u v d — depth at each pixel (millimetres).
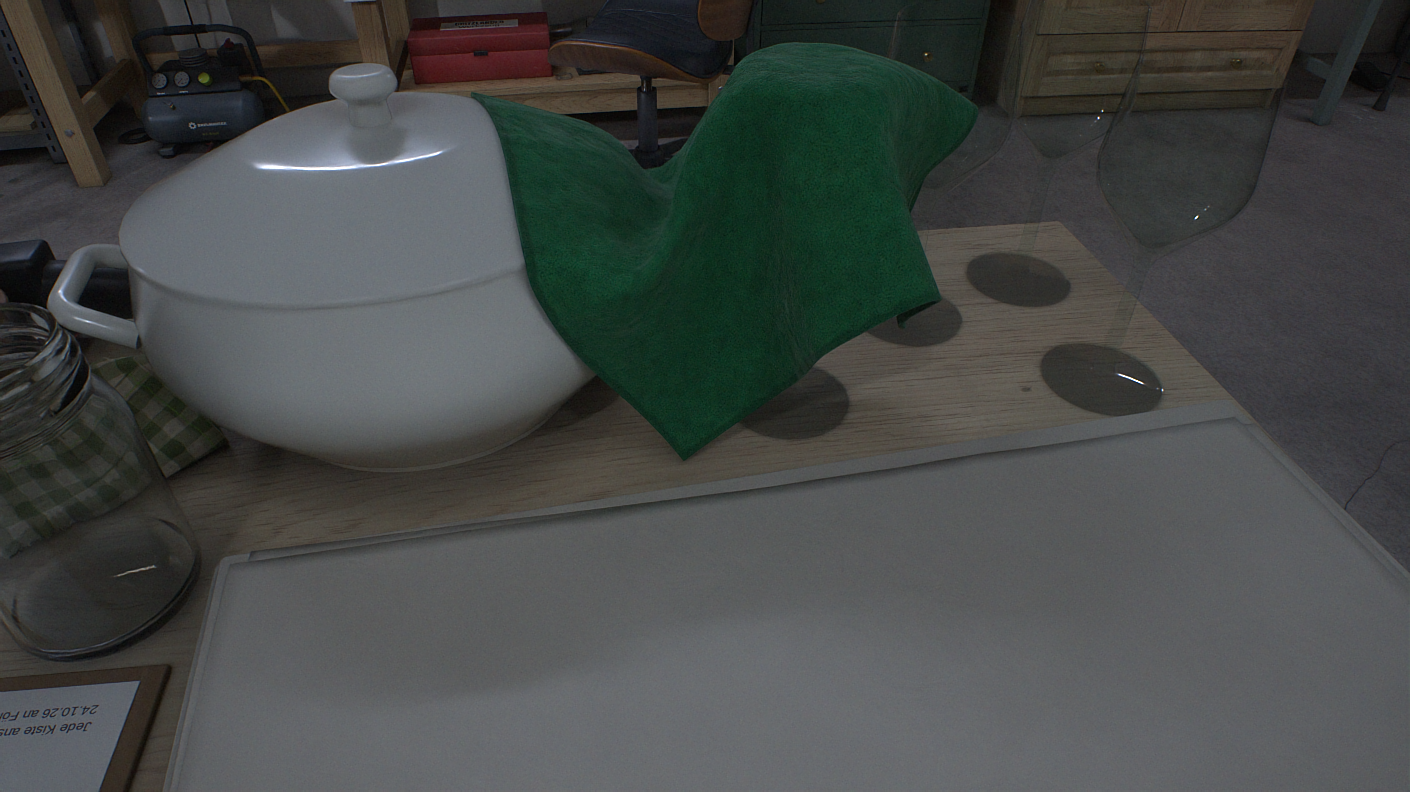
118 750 321
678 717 311
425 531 378
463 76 2544
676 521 384
